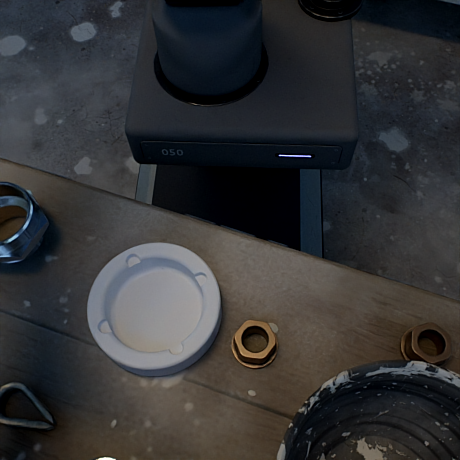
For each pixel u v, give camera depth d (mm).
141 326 409
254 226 1123
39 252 445
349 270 429
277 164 694
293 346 403
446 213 1408
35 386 396
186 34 595
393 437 363
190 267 408
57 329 417
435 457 350
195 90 651
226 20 587
